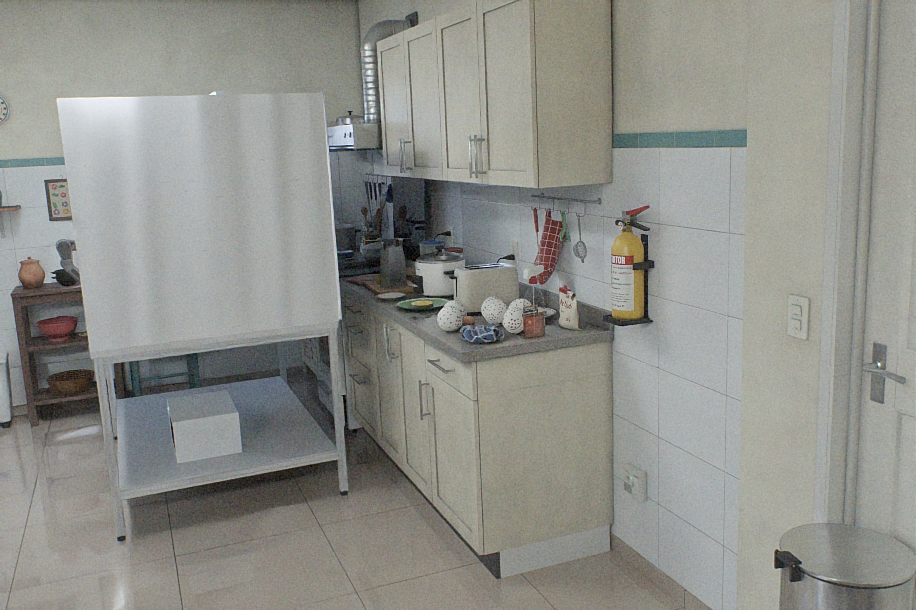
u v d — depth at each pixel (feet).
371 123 15.645
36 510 12.927
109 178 10.920
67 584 10.659
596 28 9.581
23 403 17.749
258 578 10.597
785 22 7.200
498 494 10.130
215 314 11.691
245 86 18.414
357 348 14.792
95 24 17.128
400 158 13.577
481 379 9.792
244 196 11.623
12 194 17.044
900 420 6.916
